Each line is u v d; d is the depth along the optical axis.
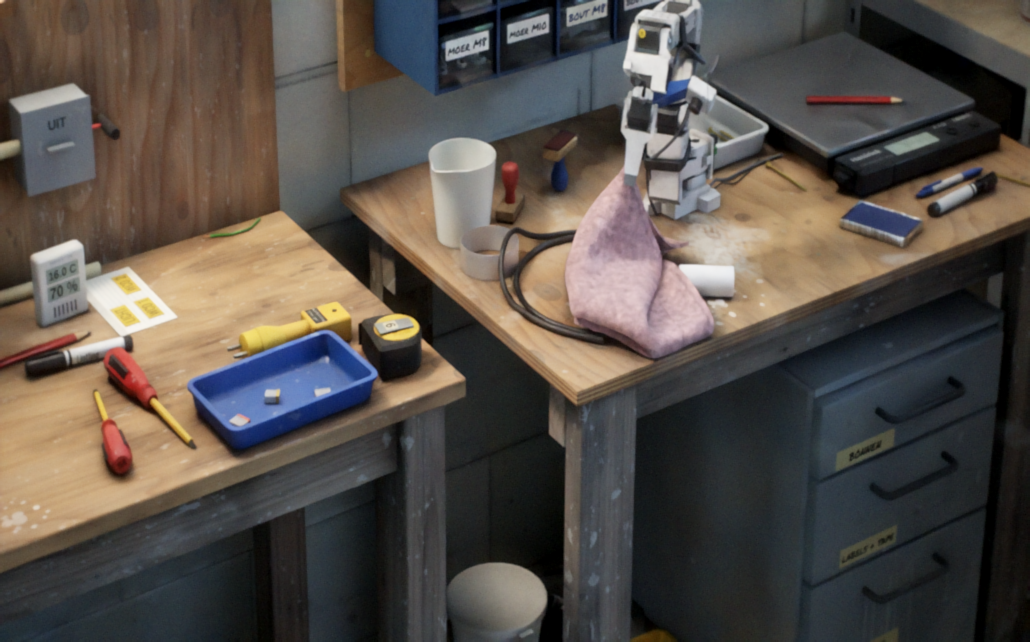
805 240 2.875
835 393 2.882
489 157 2.865
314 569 3.214
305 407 2.460
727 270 2.728
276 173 2.929
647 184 2.897
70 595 2.391
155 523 2.427
